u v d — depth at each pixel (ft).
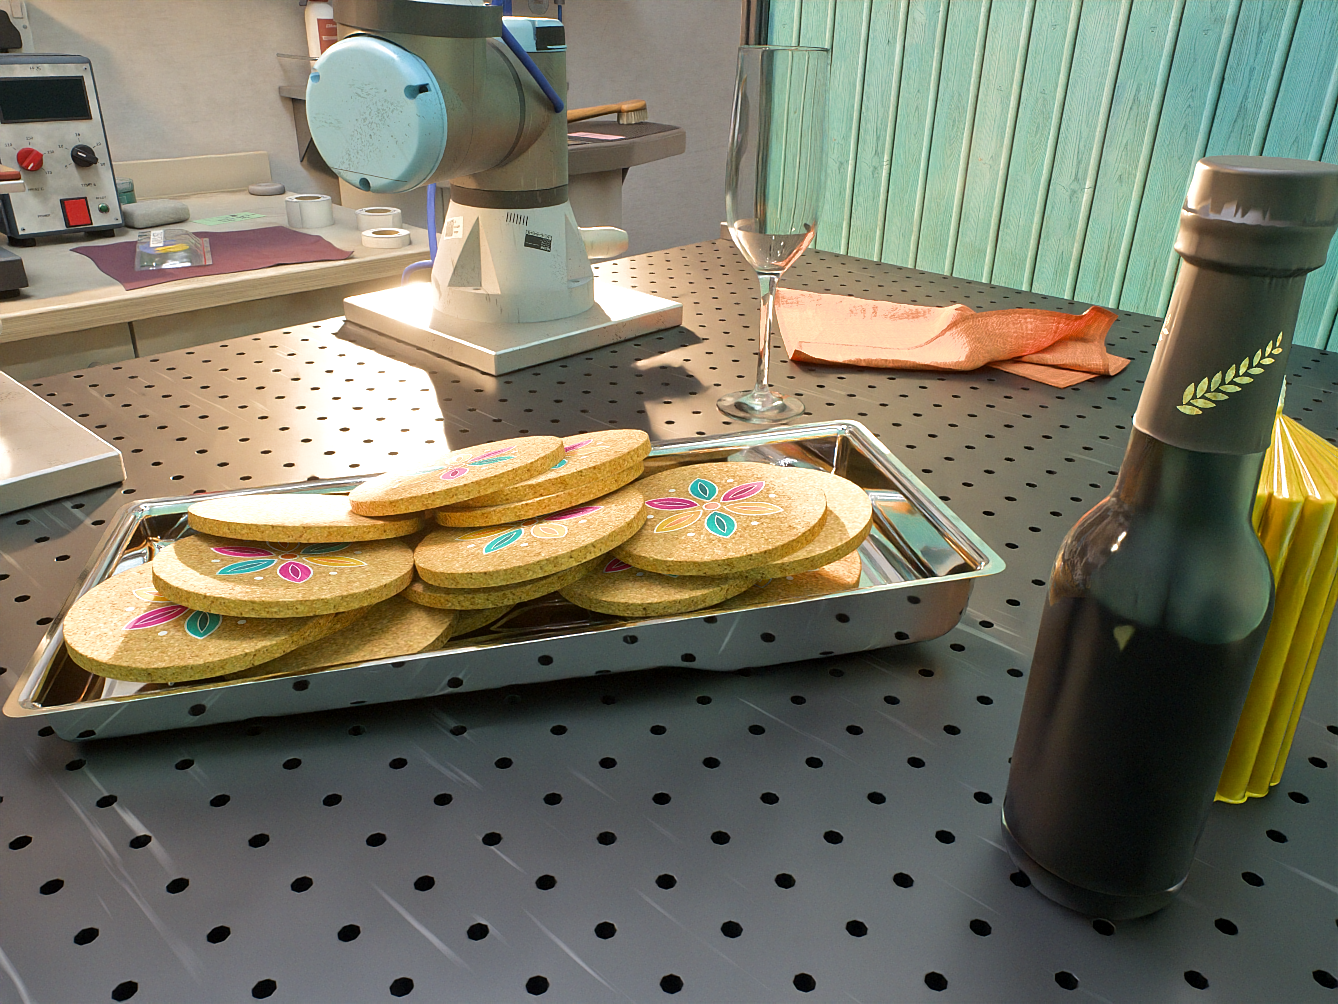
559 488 1.368
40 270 4.196
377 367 2.407
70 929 0.956
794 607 1.300
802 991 0.942
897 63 3.273
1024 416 2.234
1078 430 2.154
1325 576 1.041
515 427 2.093
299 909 0.982
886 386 2.374
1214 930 0.987
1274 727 1.118
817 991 0.915
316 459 1.925
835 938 0.967
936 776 1.174
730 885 1.021
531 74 2.298
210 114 5.804
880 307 2.882
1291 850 1.084
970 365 2.456
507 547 1.299
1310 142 2.599
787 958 0.945
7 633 1.387
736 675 1.340
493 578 1.235
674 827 1.091
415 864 1.036
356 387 2.281
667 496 1.462
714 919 0.983
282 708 1.208
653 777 1.160
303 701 1.209
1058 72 2.954
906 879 1.044
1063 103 2.970
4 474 1.694
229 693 1.181
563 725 1.239
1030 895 1.020
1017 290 3.216
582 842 1.068
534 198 2.503
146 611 1.252
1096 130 2.932
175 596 1.197
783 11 3.492
